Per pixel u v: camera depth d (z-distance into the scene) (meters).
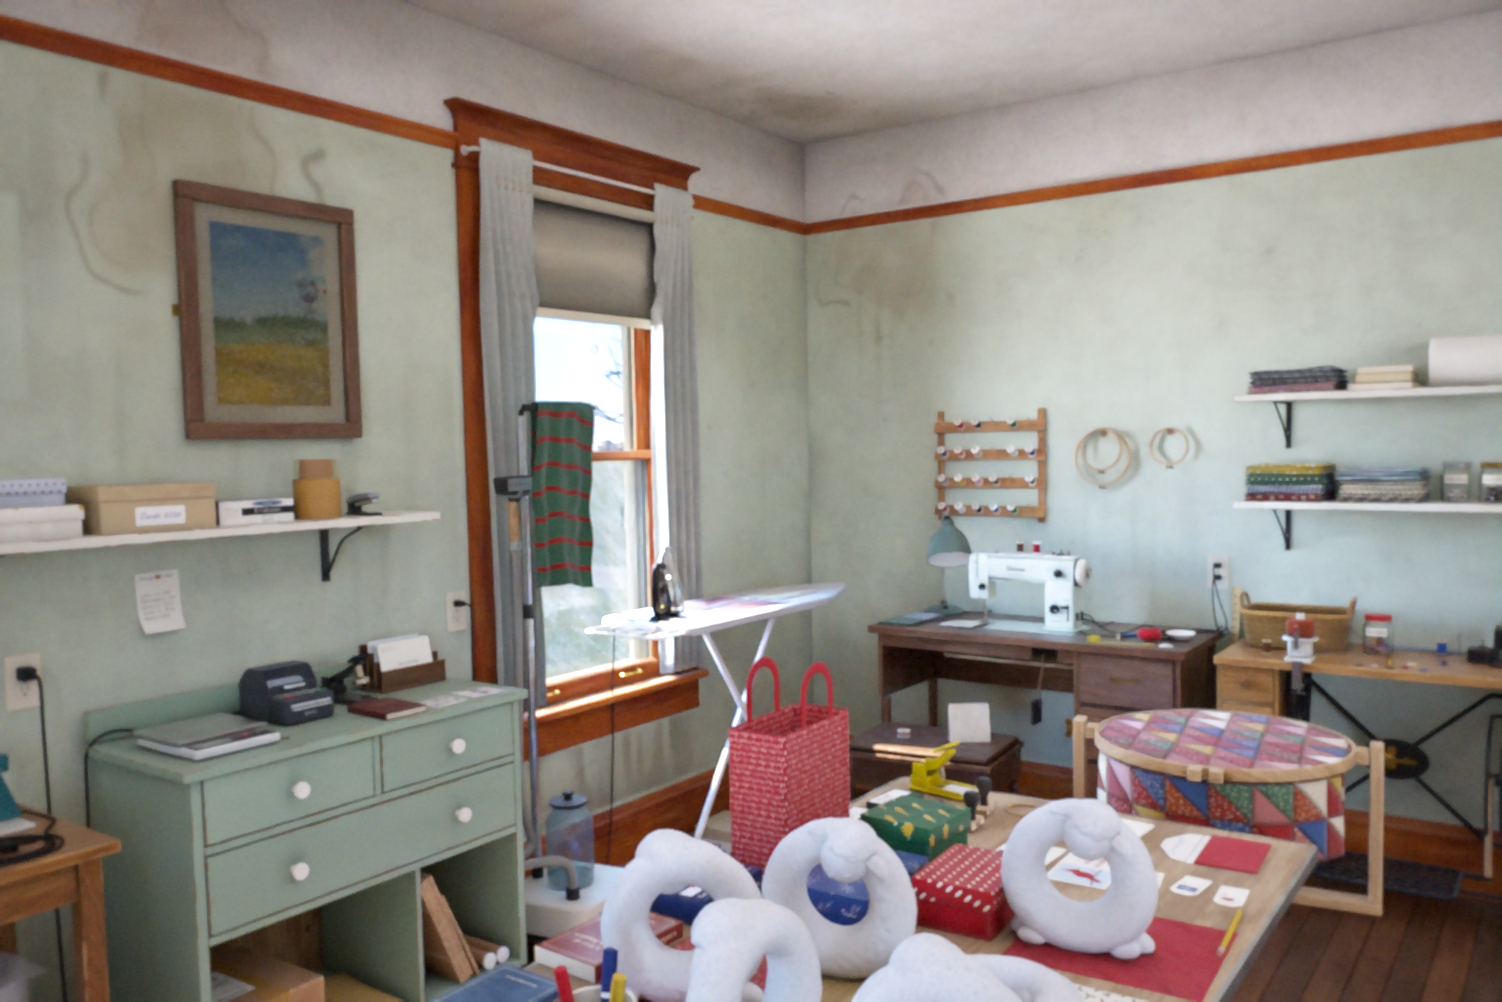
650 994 1.392
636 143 3.948
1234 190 3.835
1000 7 3.302
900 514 4.623
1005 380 4.335
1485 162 3.431
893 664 4.233
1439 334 3.525
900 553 4.634
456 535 3.351
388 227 3.143
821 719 1.965
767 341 4.596
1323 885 3.661
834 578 4.819
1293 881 1.757
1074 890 1.741
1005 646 3.878
